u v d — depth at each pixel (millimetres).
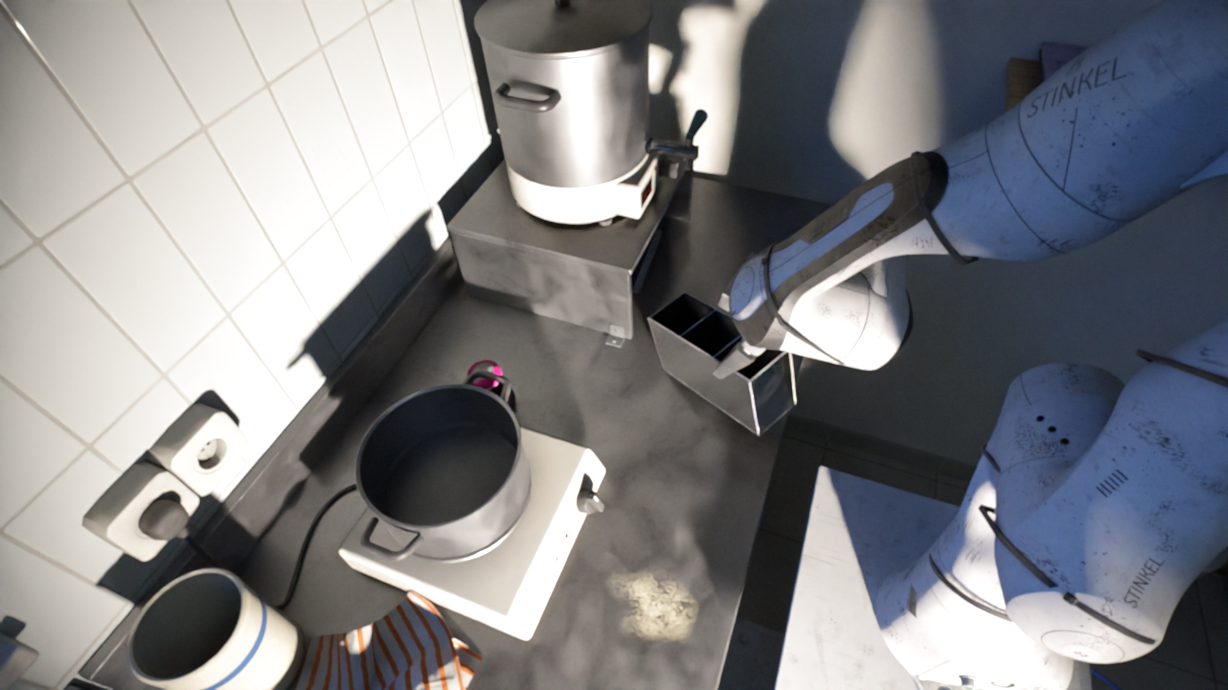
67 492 661
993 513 569
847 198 529
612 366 1100
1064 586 444
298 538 913
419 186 1084
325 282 933
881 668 749
